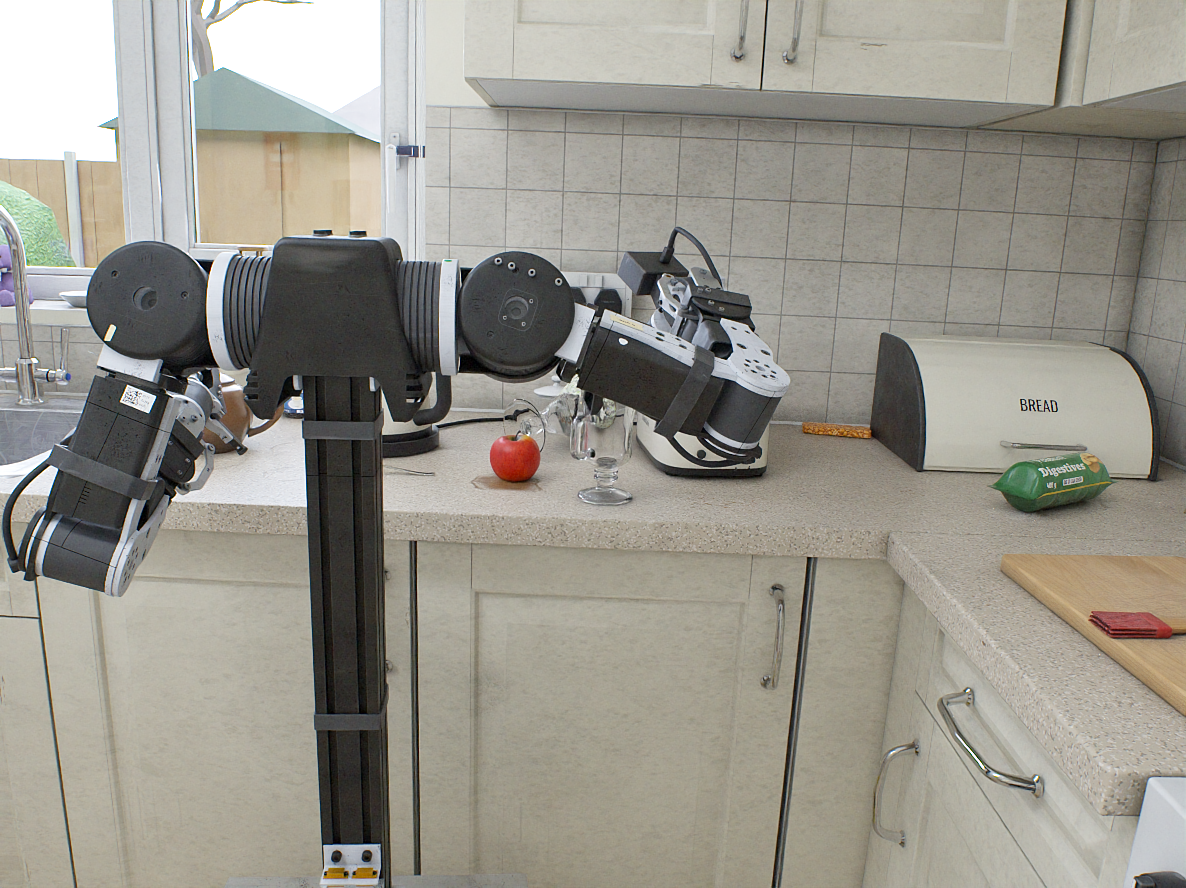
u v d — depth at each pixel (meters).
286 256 0.746
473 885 1.110
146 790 1.262
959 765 0.968
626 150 1.599
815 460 1.447
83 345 1.690
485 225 1.632
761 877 1.282
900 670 1.172
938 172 1.602
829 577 1.175
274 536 1.170
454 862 1.282
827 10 1.262
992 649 0.813
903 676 1.160
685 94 1.356
